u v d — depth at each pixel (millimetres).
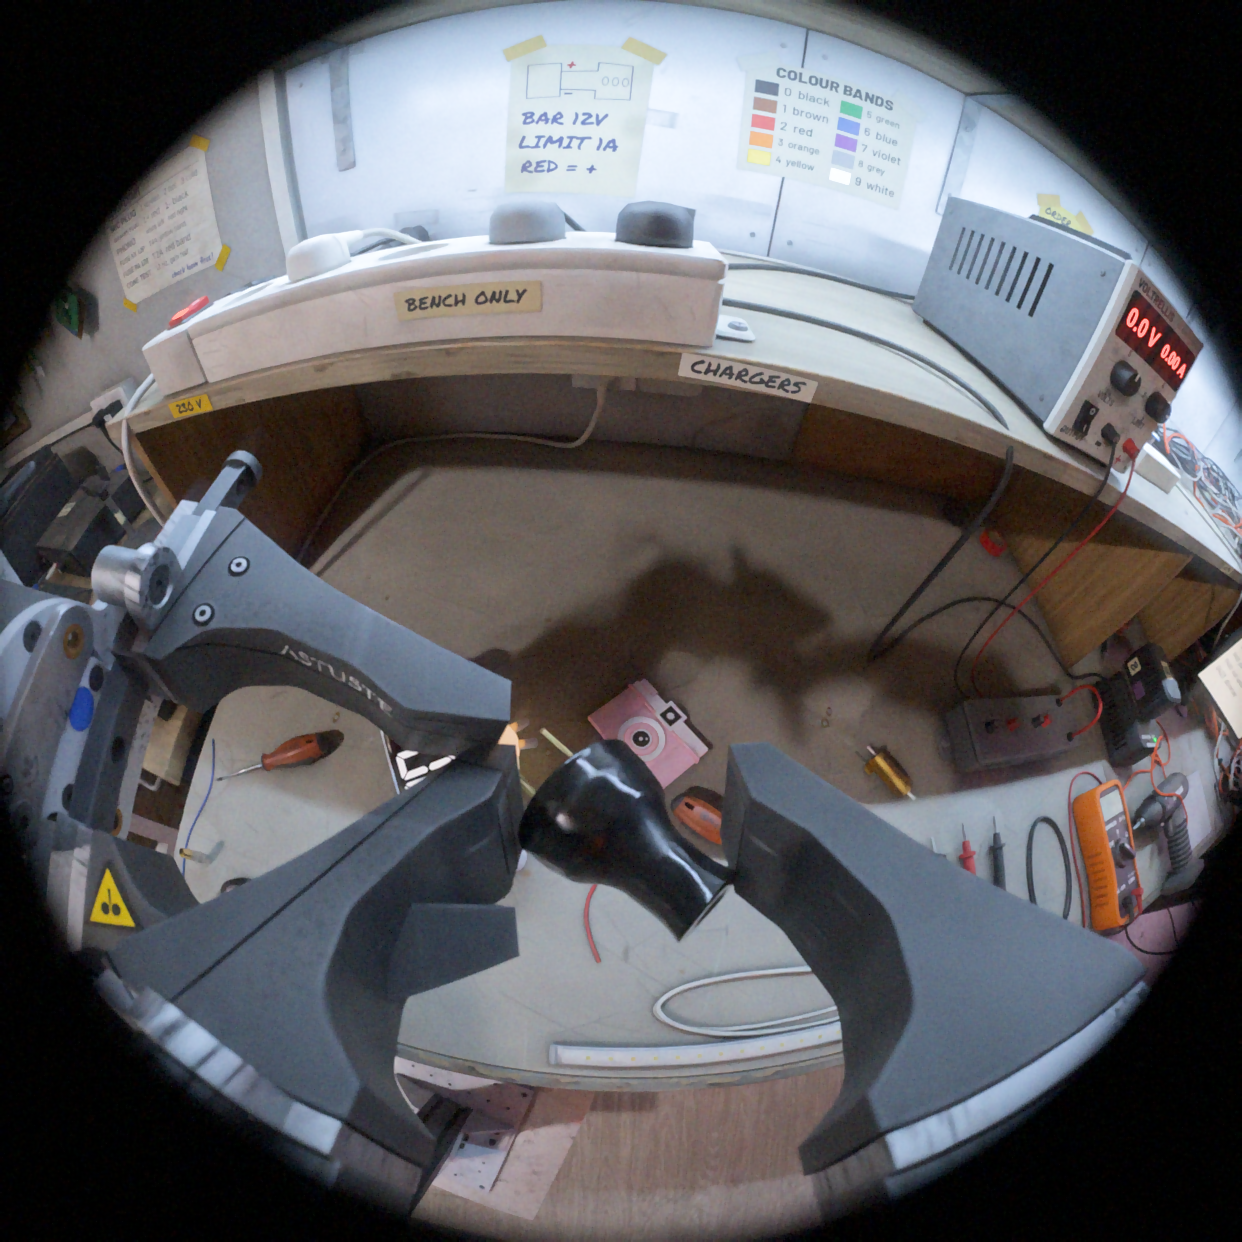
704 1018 244
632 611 464
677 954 277
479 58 197
